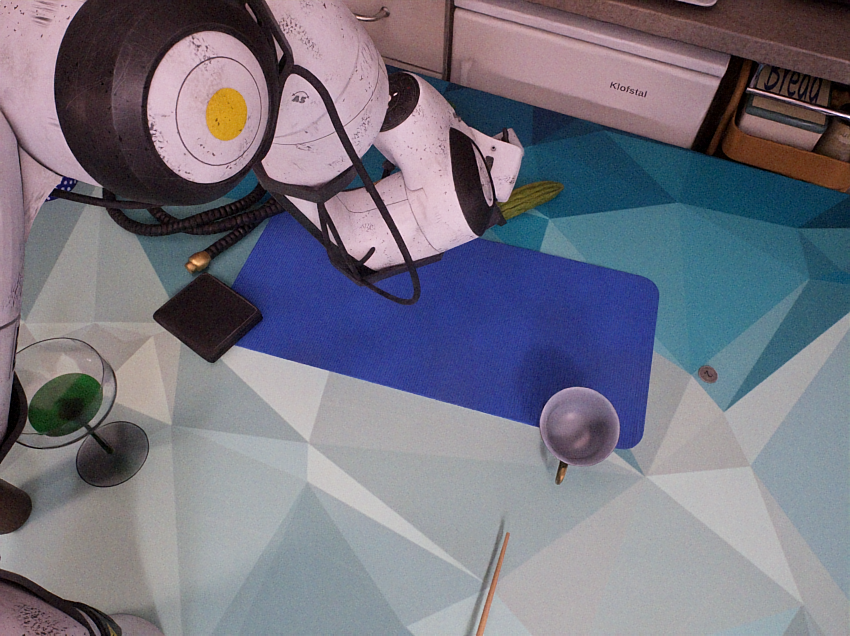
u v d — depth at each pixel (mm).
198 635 665
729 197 1025
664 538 730
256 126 322
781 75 1241
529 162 1058
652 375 845
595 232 978
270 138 402
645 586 701
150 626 660
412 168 649
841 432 807
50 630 339
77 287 900
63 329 862
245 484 753
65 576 693
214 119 296
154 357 842
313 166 500
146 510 733
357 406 811
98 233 954
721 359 861
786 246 972
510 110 1128
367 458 773
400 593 692
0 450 336
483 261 938
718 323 892
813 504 756
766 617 687
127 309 882
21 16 291
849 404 829
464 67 1228
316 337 861
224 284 884
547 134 1096
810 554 724
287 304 889
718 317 898
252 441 782
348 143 402
